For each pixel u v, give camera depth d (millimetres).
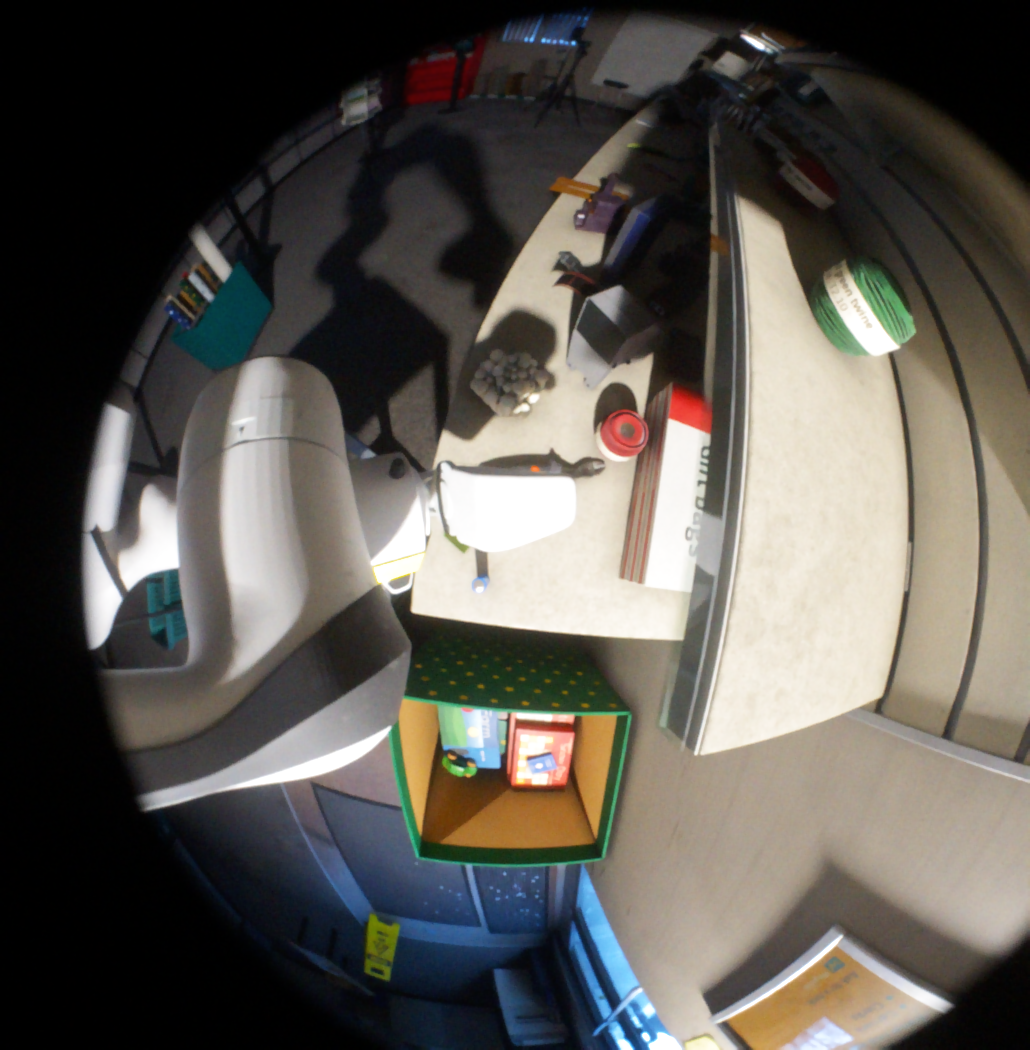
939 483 180
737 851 317
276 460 54
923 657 180
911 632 196
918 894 82
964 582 154
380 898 804
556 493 205
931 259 118
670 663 606
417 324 981
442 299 1008
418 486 186
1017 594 105
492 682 692
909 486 218
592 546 473
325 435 79
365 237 709
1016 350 77
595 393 464
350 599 76
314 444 71
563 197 400
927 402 183
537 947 1225
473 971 945
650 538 409
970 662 141
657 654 661
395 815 974
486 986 943
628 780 677
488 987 948
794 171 122
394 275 871
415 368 1012
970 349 122
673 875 417
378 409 967
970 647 144
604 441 423
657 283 497
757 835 299
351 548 85
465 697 578
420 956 774
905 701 185
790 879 221
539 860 614
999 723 95
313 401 71
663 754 562
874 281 100
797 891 203
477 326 1097
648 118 450
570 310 438
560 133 994
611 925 559
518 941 1170
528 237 1118
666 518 414
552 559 451
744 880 280
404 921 833
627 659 804
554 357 435
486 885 1131
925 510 195
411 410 1029
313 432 71
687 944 295
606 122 1117
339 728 57
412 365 1004
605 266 408
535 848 660
